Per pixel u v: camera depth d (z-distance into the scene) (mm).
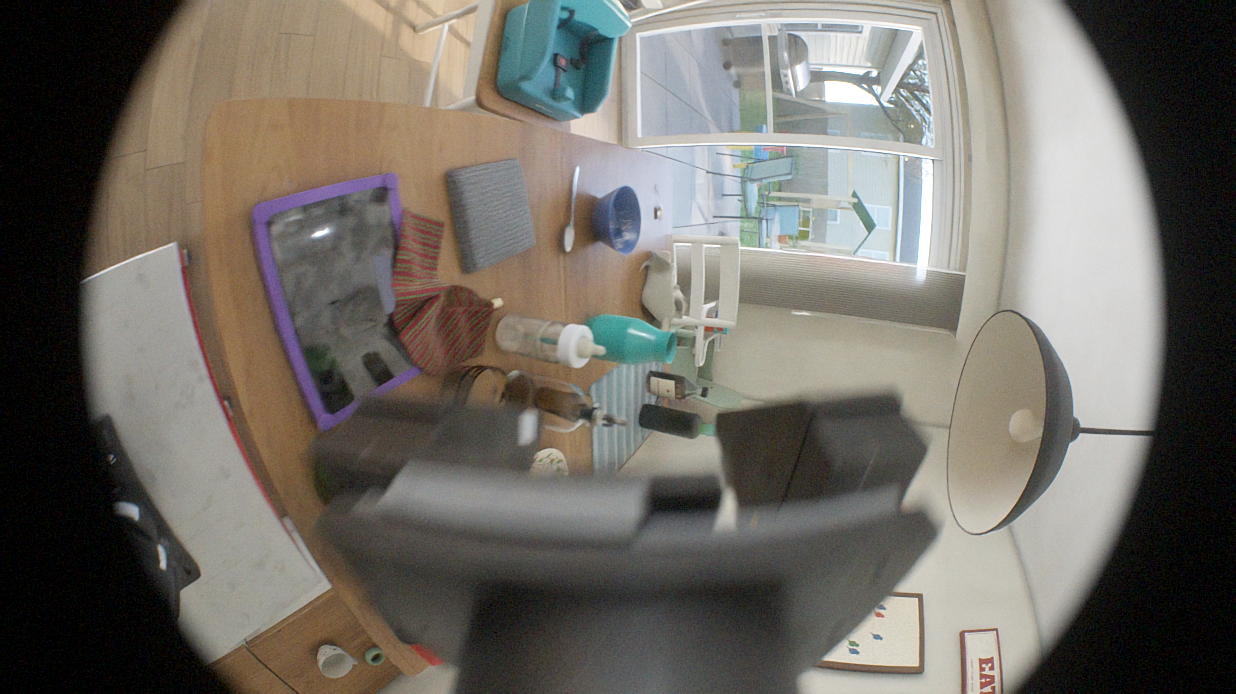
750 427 115
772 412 97
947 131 1494
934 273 1669
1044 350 317
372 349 400
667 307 1092
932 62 1409
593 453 951
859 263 1873
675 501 57
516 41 826
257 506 250
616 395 1030
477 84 847
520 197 603
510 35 833
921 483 1439
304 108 280
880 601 51
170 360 176
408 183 430
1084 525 475
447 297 517
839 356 2117
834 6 1568
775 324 2264
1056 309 948
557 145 685
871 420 71
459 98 1262
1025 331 429
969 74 1215
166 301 171
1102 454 500
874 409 74
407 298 420
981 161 1335
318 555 328
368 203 370
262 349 285
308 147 299
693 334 1870
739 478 123
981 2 1053
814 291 2003
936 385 1845
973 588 785
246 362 268
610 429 1023
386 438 67
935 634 685
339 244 346
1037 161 1020
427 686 671
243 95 568
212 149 199
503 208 569
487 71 845
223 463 221
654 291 1078
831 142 1859
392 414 75
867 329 2001
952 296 1629
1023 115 1058
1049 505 731
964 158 1477
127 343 131
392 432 69
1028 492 284
